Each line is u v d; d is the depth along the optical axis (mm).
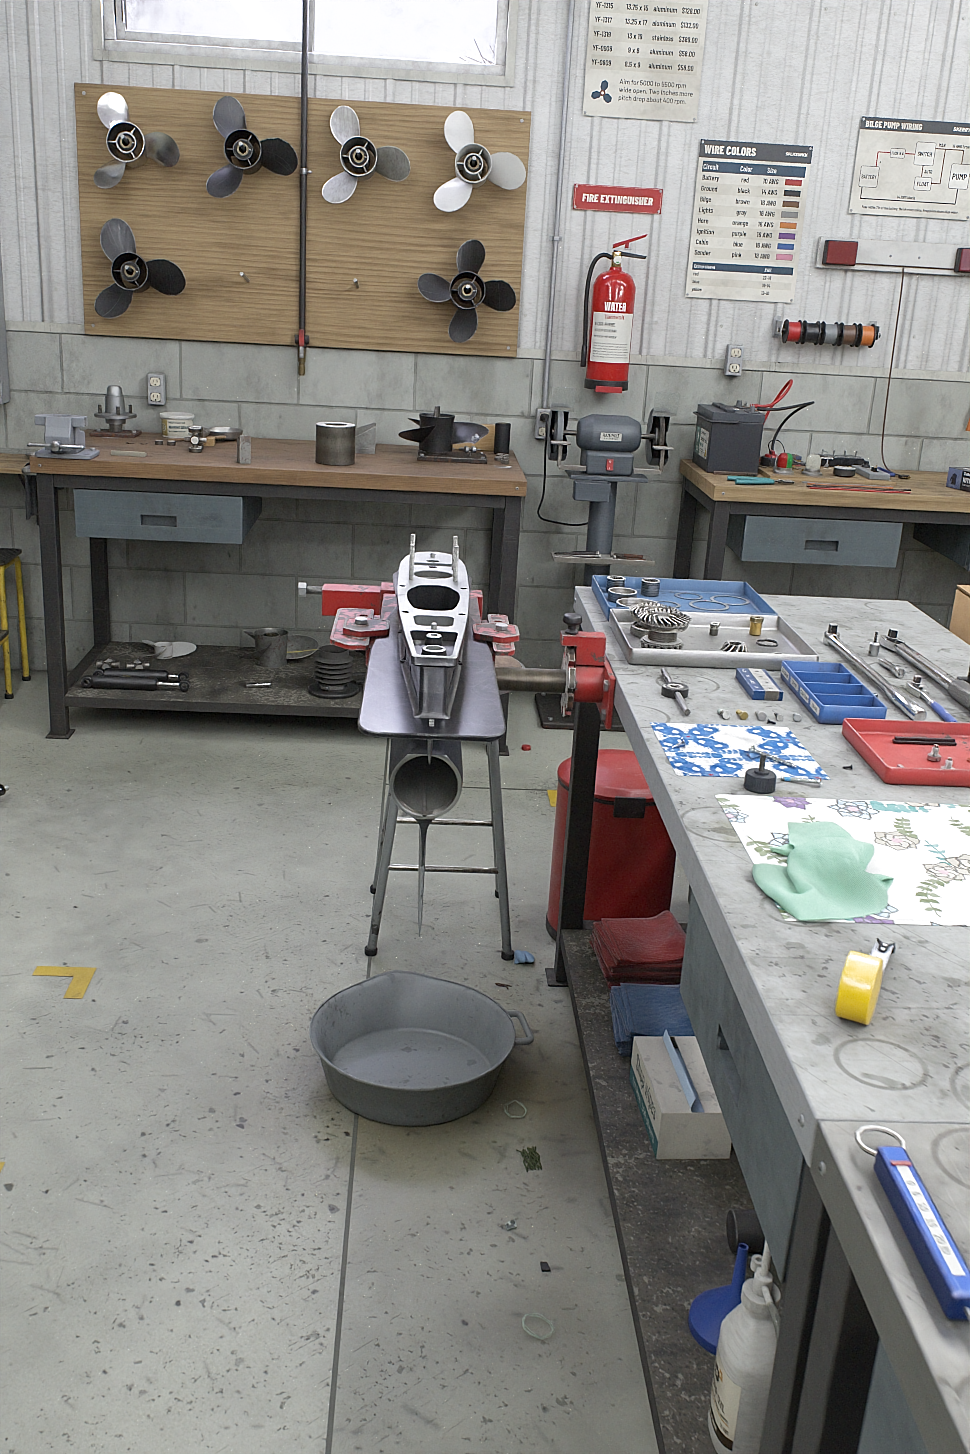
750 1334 1576
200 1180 2275
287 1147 2371
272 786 3975
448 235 4445
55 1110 2436
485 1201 2263
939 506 4209
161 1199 2224
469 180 4391
